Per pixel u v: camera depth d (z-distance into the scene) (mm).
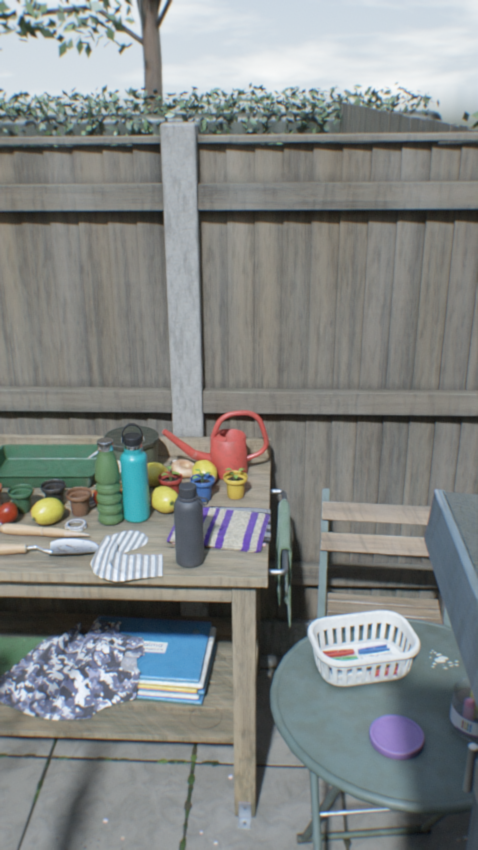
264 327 2526
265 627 2949
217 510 2245
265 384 2601
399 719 1686
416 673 1839
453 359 2530
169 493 2249
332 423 2635
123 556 2068
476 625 511
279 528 2297
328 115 9089
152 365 2598
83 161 2363
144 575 1989
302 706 1745
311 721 1703
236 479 2354
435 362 2541
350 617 1902
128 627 2638
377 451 2674
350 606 2504
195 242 2383
